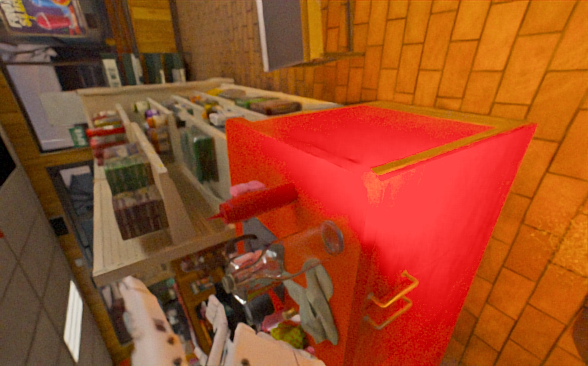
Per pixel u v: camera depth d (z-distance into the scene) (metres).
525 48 0.863
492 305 1.130
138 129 1.452
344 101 1.559
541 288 0.978
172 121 1.725
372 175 0.447
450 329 1.166
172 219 0.978
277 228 0.737
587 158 0.812
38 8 3.195
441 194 0.622
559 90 0.824
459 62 1.019
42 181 3.722
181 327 3.980
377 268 0.581
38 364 2.626
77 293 4.302
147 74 3.893
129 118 2.426
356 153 0.589
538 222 0.937
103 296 4.826
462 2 0.971
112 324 5.120
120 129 1.601
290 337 0.728
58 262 3.861
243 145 0.799
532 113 0.883
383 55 1.278
